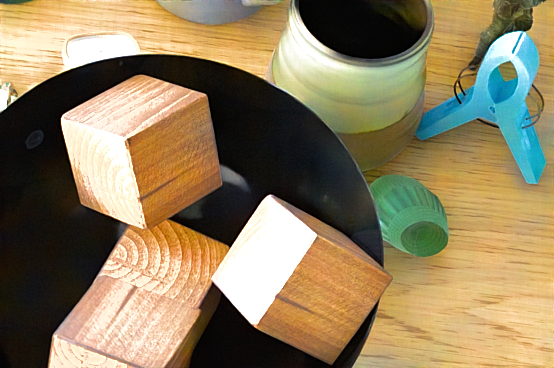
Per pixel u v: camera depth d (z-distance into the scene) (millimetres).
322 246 613
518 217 769
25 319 674
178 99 655
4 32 807
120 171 642
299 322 624
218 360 689
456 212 766
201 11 813
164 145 645
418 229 727
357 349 634
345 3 752
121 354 596
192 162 660
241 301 628
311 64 702
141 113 648
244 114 701
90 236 708
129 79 682
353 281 628
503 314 732
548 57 839
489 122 805
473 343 720
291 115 688
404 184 728
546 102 819
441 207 731
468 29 846
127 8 827
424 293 734
